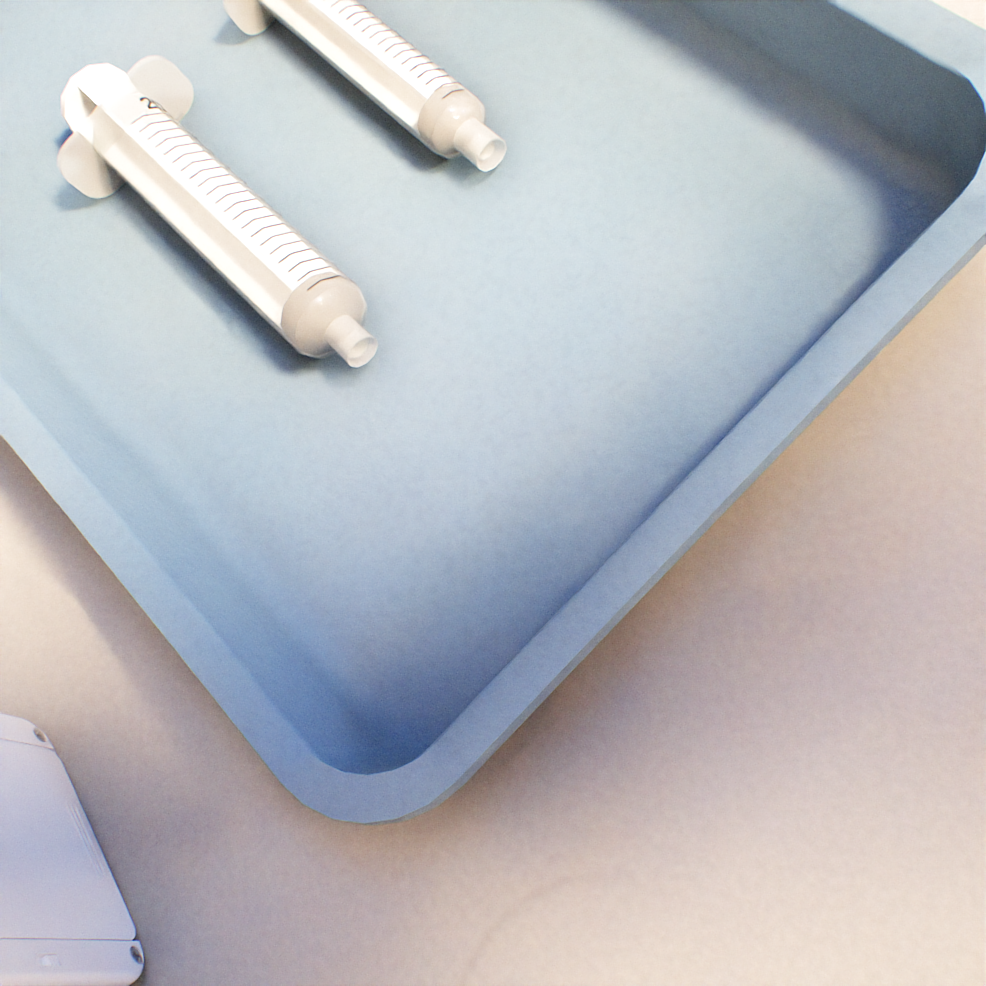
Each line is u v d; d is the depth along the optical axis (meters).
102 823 0.323
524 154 0.329
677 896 0.268
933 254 0.250
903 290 0.250
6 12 0.415
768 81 0.307
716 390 0.292
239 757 0.314
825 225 0.294
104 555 0.302
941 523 0.270
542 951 0.274
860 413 0.282
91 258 0.373
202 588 0.300
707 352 0.295
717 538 0.286
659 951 0.266
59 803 0.318
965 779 0.254
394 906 0.289
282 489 0.327
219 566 0.317
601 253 0.313
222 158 0.366
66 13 0.405
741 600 0.280
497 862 0.283
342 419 0.326
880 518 0.274
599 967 0.269
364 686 0.301
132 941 0.306
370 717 0.296
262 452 0.332
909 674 0.263
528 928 0.277
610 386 0.302
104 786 0.326
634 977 0.266
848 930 0.254
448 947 0.282
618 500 0.293
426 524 0.309
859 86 0.287
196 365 0.348
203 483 0.336
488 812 0.287
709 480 0.253
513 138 0.332
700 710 0.276
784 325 0.290
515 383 0.311
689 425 0.292
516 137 0.331
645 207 0.312
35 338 0.366
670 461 0.291
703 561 0.286
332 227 0.345
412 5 0.356
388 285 0.333
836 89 0.294
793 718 0.269
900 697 0.263
